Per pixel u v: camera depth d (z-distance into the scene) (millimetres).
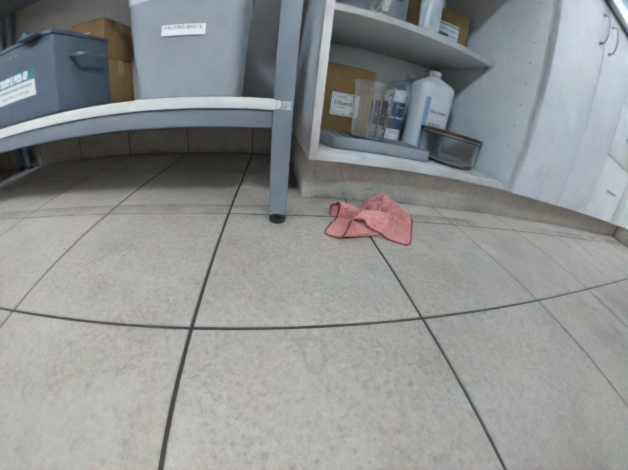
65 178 628
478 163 721
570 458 132
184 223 437
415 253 443
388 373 229
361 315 295
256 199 572
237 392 196
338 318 287
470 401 204
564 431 158
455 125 815
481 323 299
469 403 201
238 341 242
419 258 429
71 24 533
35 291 229
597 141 539
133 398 168
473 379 224
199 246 379
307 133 530
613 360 228
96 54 356
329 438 173
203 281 312
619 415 151
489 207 734
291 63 328
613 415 154
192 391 188
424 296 339
